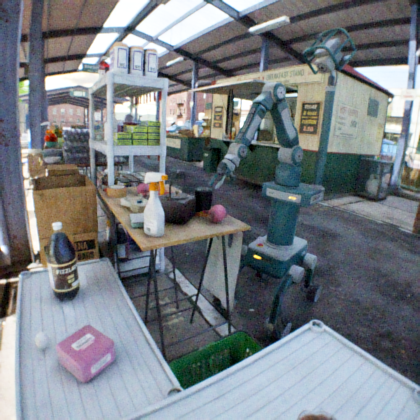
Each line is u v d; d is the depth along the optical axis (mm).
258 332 1455
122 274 1842
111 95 1489
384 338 1388
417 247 2767
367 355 650
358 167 5195
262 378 600
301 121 4601
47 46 10322
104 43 12745
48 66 15093
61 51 12394
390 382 563
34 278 1022
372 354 1272
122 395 583
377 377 585
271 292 1856
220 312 1613
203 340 1372
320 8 6518
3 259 1694
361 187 5501
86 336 674
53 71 17083
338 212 4015
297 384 581
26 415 473
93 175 2286
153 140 1781
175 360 965
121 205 1220
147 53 1586
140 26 10467
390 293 1859
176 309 1612
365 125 4959
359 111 4673
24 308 836
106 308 905
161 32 10490
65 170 1879
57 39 10239
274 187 1404
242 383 585
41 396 533
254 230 3045
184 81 17959
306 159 4626
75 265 910
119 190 1336
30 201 3499
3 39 1448
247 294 1819
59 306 879
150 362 697
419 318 1545
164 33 10395
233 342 1129
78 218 1394
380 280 2051
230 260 1242
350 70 4073
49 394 545
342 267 2265
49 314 830
